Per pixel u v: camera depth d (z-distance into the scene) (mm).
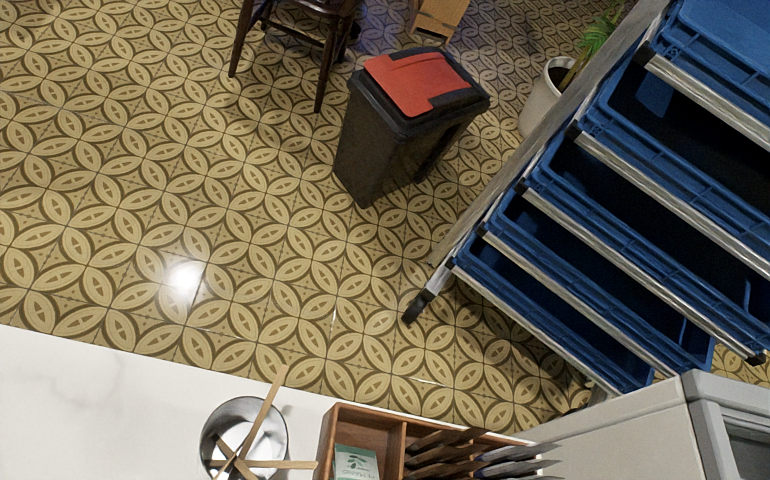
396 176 1720
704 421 660
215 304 1425
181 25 1999
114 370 440
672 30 776
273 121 1869
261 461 372
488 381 1553
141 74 1800
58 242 1387
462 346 1592
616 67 1056
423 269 1708
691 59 783
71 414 413
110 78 1749
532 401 1561
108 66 1775
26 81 1639
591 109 939
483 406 1503
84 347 443
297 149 1830
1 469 381
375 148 1522
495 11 2819
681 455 679
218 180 1654
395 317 1576
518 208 1316
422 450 447
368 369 1457
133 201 1522
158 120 1713
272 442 432
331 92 2050
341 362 1444
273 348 1407
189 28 2003
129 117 1684
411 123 1384
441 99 1421
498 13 2817
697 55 770
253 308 1452
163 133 1690
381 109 1417
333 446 415
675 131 1049
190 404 444
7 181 1437
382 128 1420
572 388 1630
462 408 1479
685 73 782
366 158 1589
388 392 1438
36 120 1572
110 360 444
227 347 1370
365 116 1492
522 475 468
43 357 429
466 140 2141
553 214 1087
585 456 853
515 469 407
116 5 1950
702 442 655
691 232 1181
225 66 1949
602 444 823
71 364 433
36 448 394
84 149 1567
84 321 1297
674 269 1022
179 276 1438
